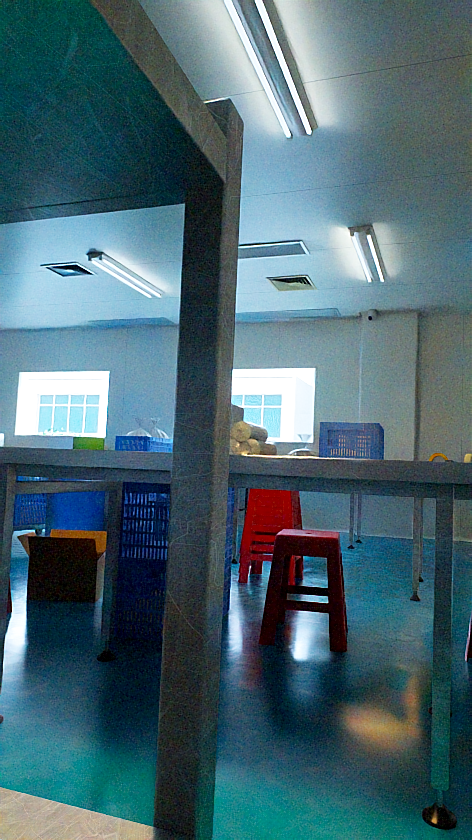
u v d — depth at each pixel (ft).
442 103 10.454
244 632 8.791
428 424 23.625
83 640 8.063
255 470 4.399
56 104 0.991
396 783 4.672
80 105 0.991
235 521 15.196
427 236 16.281
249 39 8.936
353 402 24.643
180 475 1.228
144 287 21.330
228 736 5.366
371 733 5.553
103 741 5.168
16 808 1.222
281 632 8.876
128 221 16.124
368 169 12.829
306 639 8.563
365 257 17.628
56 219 16.194
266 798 4.381
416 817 4.219
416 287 20.731
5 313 26.942
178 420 1.239
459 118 10.870
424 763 5.017
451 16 8.471
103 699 6.084
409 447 23.184
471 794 4.557
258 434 6.929
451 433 23.323
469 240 16.433
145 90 0.944
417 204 14.386
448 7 8.311
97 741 5.163
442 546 4.286
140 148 1.118
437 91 10.134
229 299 1.276
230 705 6.068
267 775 4.711
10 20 0.806
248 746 5.189
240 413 15.473
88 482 6.810
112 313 26.125
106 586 7.363
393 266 18.738
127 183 1.260
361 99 10.438
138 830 1.166
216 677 1.242
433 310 23.514
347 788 4.568
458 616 10.377
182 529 1.216
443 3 8.245
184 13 8.627
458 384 23.387
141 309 25.242
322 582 13.024
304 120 10.753
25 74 0.917
